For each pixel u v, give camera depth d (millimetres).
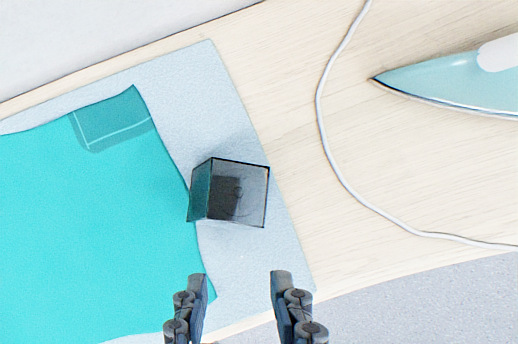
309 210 441
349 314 1122
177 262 465
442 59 374
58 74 520
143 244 475
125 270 479
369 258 420
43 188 511
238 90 472
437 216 407
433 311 1072
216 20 483
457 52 378
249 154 453
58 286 497
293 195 447
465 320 1054
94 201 493
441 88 392
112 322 477
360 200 423
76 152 501
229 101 463
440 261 404
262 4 469
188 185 470
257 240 444
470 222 400
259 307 438
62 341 491
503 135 400
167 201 473
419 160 415
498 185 398
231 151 459
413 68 390
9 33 375
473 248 398
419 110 418
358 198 423
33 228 510
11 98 549
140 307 470
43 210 508
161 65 486
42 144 511
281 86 458
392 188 419
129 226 482
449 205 405
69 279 494
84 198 496
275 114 458
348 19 443
